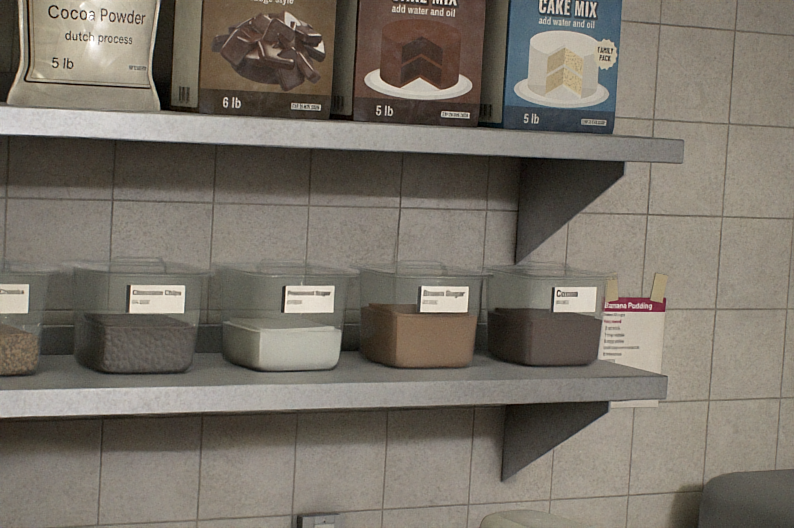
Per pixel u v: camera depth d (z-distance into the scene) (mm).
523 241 3114
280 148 2921
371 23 2766
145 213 2829
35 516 2793
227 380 2624
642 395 2907
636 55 3212
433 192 3054
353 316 3008
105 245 2804
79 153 2772
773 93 3356
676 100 3259
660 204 3264
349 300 3002
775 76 3354
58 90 2569
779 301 3406
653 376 2915
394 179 3019
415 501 3093
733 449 3389
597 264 3215
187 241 2864
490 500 3160
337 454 3018
